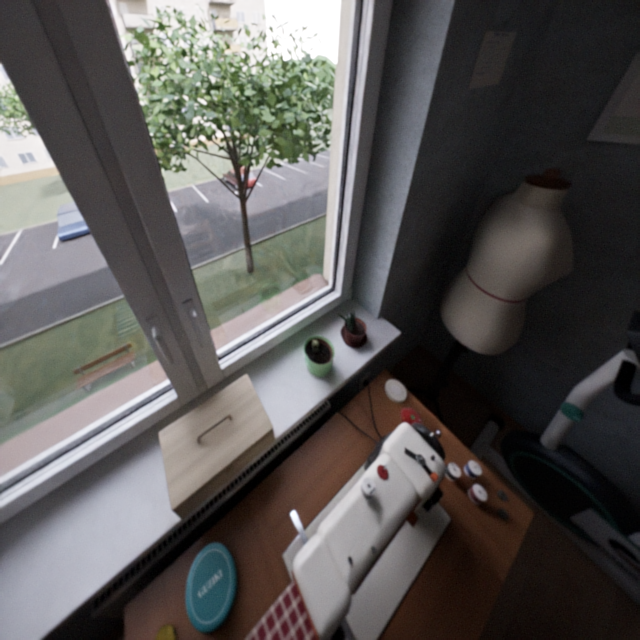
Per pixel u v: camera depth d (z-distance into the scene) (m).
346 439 0.818
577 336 1.033
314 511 0.687
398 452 0.617
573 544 1.039
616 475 1.067
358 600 0.565
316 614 0.440
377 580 0.585
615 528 0.856
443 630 0.530
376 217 0.925
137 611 0.573
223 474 0.656
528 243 0.728
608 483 0.885
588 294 0.967
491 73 0.759
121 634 0.935
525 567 1.000
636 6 0.703
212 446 0.681
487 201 1.156
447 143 0.794
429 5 0.586
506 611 0.922
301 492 0.720
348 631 0.534
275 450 0.828
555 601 0.933
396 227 0.863
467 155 0.914
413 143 0.721
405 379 1.637
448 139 0.786
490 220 0.868
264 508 0.698
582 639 0.869
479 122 0.857
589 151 0.855
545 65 0.879
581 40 0.799
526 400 1.283
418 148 0.713
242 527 0.671
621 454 1.031
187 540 0.706
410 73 0.669
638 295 0.862
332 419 0.868
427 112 0.663
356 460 0.772
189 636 0.543
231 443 0.684
